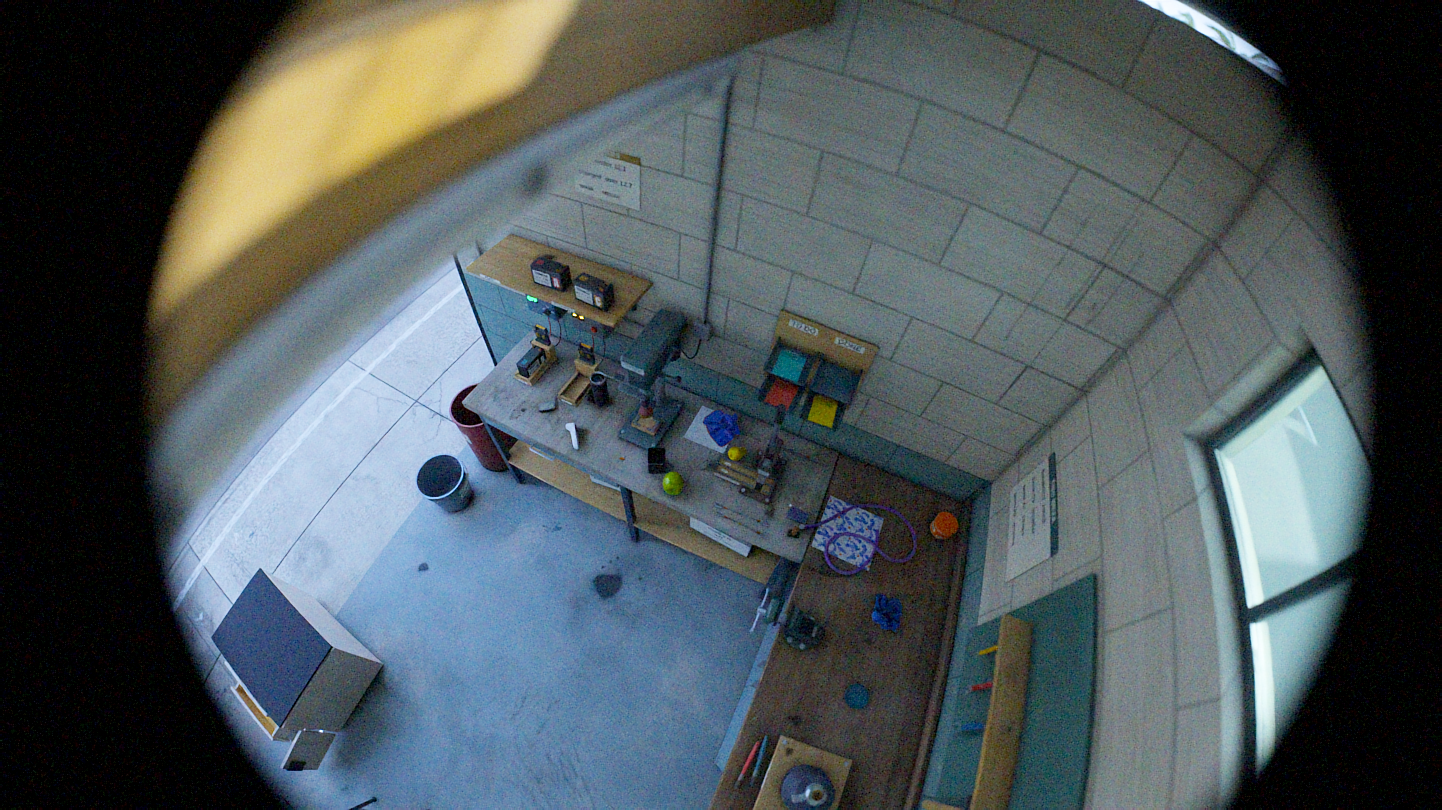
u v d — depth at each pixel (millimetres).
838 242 1460
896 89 1058
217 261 149
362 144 206
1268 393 752
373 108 201
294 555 2203
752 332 1898
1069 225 1126
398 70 203
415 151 245
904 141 1152
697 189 1498
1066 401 1545
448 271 3929
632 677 2267
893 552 1984
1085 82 857
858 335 1708
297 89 152
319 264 213
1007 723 1049
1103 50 786
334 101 176
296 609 1630
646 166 1494
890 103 1090
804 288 1644
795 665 1641
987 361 1567
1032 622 1242
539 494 2809
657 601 2541
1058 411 1591
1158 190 946
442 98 244
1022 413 1667
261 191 159
